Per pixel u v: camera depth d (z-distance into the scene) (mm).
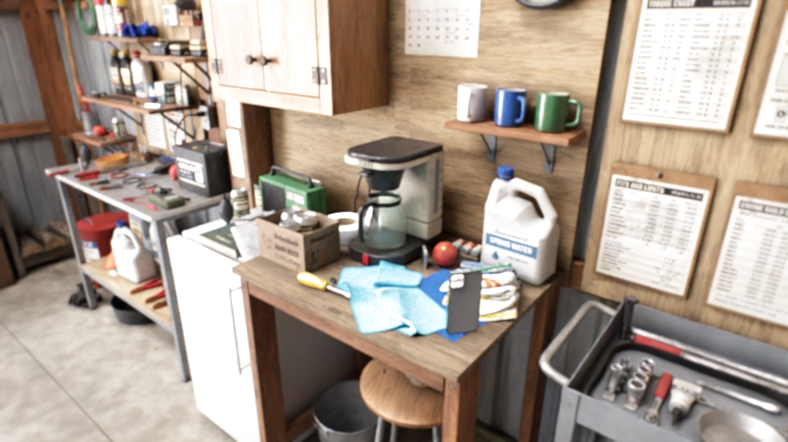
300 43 1483
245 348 1670
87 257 3069
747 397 1078
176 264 1817
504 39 1367
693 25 1081
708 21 1063
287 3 1469
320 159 1978
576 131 1290
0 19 3213
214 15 1701
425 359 1060
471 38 1426
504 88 1360
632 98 1197
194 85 2379
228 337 1725
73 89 3422
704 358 1214
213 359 1854
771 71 1021
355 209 1825
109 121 3214
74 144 3599
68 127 3577
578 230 1447
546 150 1380
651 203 1240
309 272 1418
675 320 1276
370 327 1167
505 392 1795
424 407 1314
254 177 2119
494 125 1362
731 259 1165
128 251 2555
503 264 1397
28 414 2123
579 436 1670
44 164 3594
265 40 1576
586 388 1123
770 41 1017
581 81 1273
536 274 1339
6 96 3329
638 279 1313
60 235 3504
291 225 1426
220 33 1709
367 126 1772
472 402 1120
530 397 1547
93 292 2871
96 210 3530
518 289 1295
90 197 3529
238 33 1649
